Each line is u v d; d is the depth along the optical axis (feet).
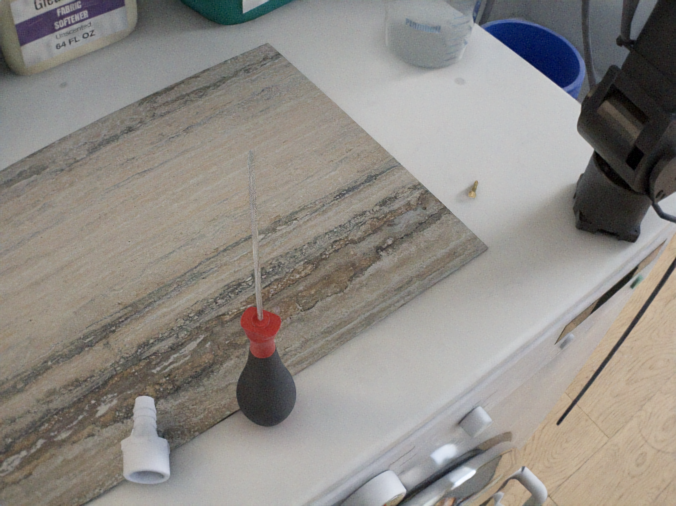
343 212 1.835
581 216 1.840
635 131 1.505
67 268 1.687
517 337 1.658
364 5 2.390
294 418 1.512
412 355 1.617
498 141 2.033
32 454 1.399
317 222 1.811
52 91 2.073
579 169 1.991
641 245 1.854
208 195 1.844
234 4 2.217
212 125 1.994
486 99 2.137
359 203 1.855
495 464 2.419
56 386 1.501
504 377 1.761
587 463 4.778
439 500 2.189
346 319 1.652
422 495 2.187
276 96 2.076
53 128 1.978
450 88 2.156
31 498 1.339
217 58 2.183
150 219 1.789
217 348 1.588
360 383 1.569
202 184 1.865
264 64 2.160
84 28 2.103
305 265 1.733
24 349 1.547
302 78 2.129
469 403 1.704
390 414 1.529
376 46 2.256
